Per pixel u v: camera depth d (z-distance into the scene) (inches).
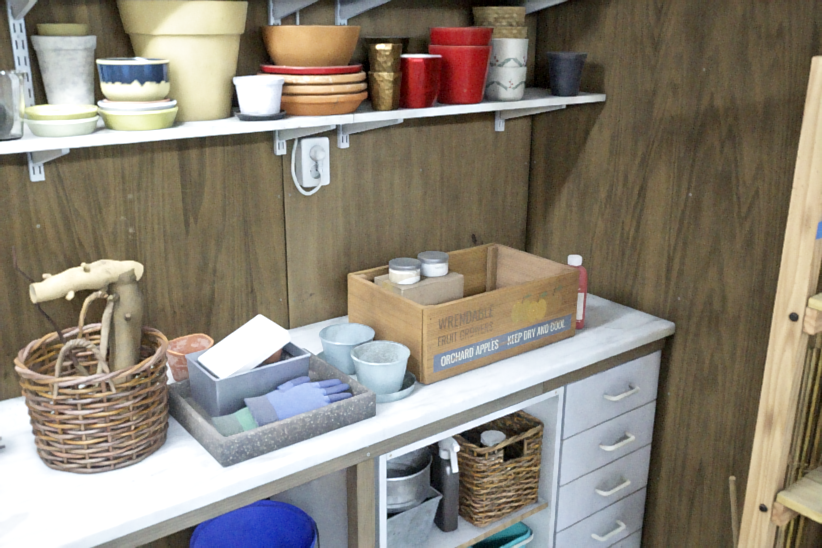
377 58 71.96
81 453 58.71
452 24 90.12
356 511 68.73
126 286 61.41
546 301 81.18
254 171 79.87
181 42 63.01
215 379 63.88
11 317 69.37
